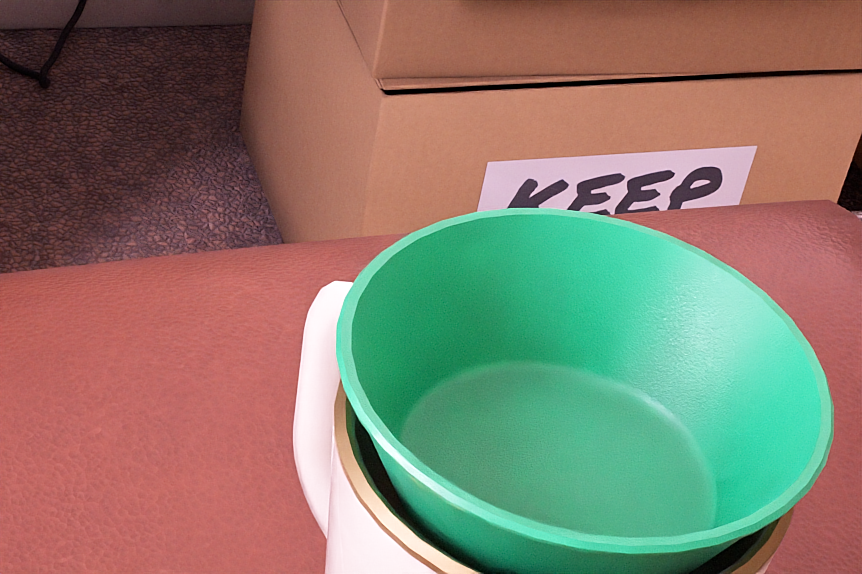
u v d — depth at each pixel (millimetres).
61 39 1884
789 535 521
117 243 1731
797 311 571
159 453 500
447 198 1567
